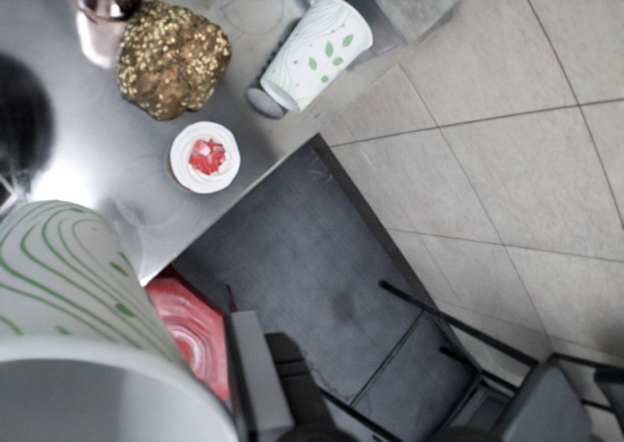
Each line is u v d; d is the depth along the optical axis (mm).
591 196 611
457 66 659
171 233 429
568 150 593
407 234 1220
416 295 1487
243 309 1245
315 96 444
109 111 398
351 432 1420
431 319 1534
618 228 602
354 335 1402
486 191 819
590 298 764
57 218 126
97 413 127
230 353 73
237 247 1230
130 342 74
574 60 486
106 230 144
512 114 639
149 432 117
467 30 592
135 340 76
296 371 74
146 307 100
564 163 616
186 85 401
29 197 371
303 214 1308
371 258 1414
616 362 814
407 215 1143
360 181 1218
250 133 457
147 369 67
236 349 74
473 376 1605
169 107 405
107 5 354
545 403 797
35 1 359
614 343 782
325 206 1337
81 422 124
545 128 602
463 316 1302
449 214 981
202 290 1194
